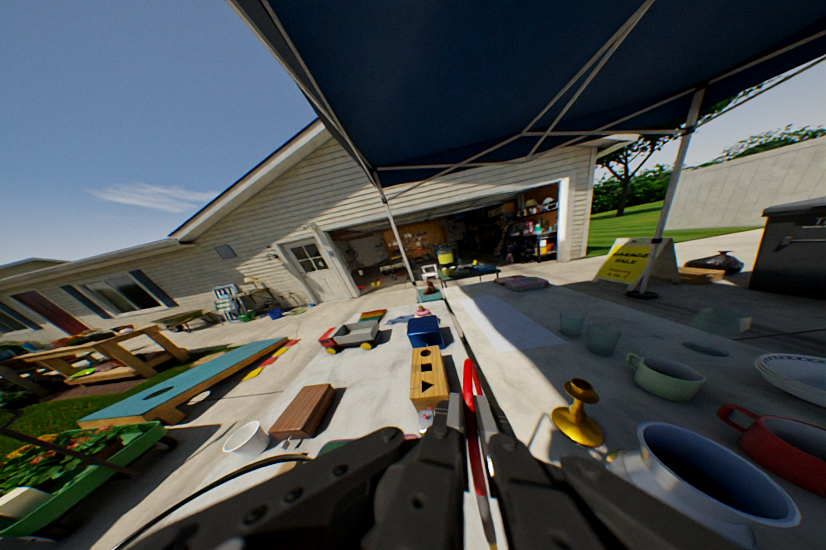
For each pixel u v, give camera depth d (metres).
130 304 4.425
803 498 0.230
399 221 4.795
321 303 4.058
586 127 1.203
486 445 0.058
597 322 0.659
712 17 0.765
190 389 1.364
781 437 0.270
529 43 0.736
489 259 5.446
